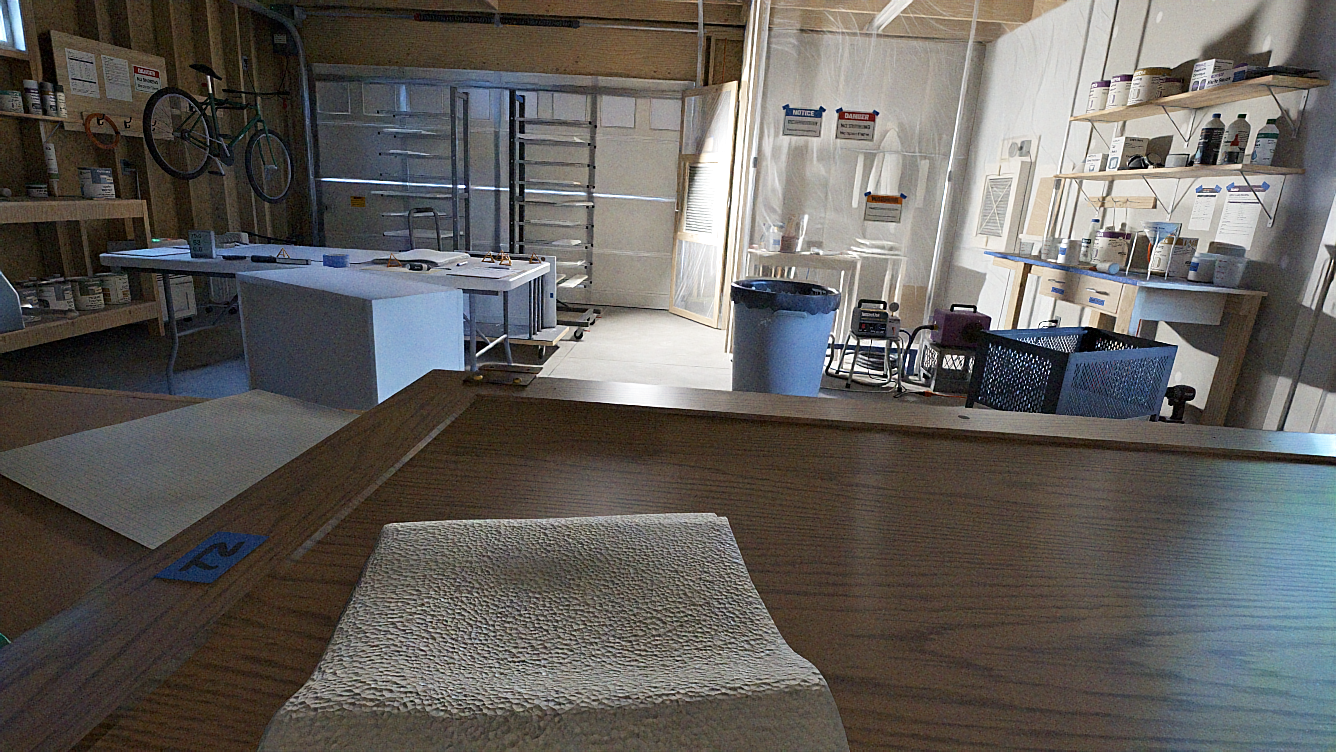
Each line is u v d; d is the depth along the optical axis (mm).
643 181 6101
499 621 231
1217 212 2962
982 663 233
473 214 6264
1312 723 210
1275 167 2515
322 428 542
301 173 6284
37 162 3929
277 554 263
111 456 462
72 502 395
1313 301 2431
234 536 273
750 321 3208
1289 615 271
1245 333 2689
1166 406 3215
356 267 2700
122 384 3291
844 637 243
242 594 236
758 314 3166
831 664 228
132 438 495
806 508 346
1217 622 264
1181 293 2745
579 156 6068
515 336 4298
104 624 214
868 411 501
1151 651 244
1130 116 3533
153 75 4657
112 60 4309
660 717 177
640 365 4315
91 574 330
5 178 3813
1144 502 378
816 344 3208
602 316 5916
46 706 179
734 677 194
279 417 561
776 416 478
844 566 292
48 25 3984
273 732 165
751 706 180
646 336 5204
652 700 183
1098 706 214
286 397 611
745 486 368
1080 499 377
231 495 421
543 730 171
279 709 174
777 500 353
